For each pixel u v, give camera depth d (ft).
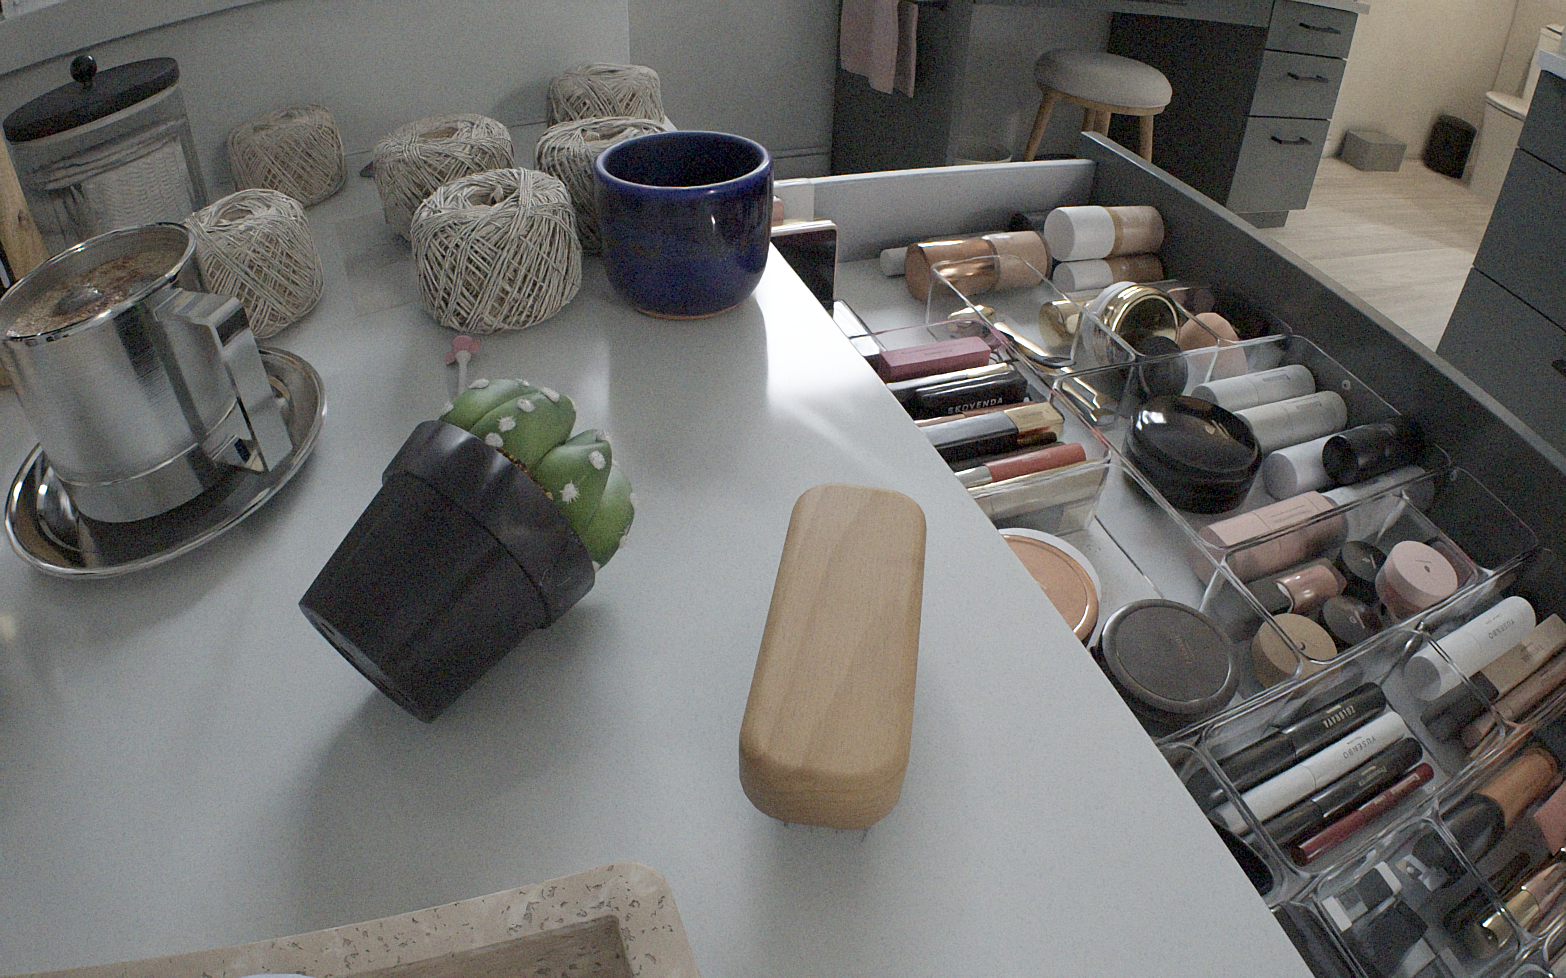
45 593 0.783
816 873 0.622
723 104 7.445
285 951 0.469
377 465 0.966
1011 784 0.681
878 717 0.599
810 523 0.747
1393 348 1.585
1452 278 7.584
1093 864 0.624
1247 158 7.096
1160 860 0.624
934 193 2.270
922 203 2.278
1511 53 10.047
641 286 1.153
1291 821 1.028
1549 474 1.275
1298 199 7.639
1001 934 0.583
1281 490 1.581
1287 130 7.040
